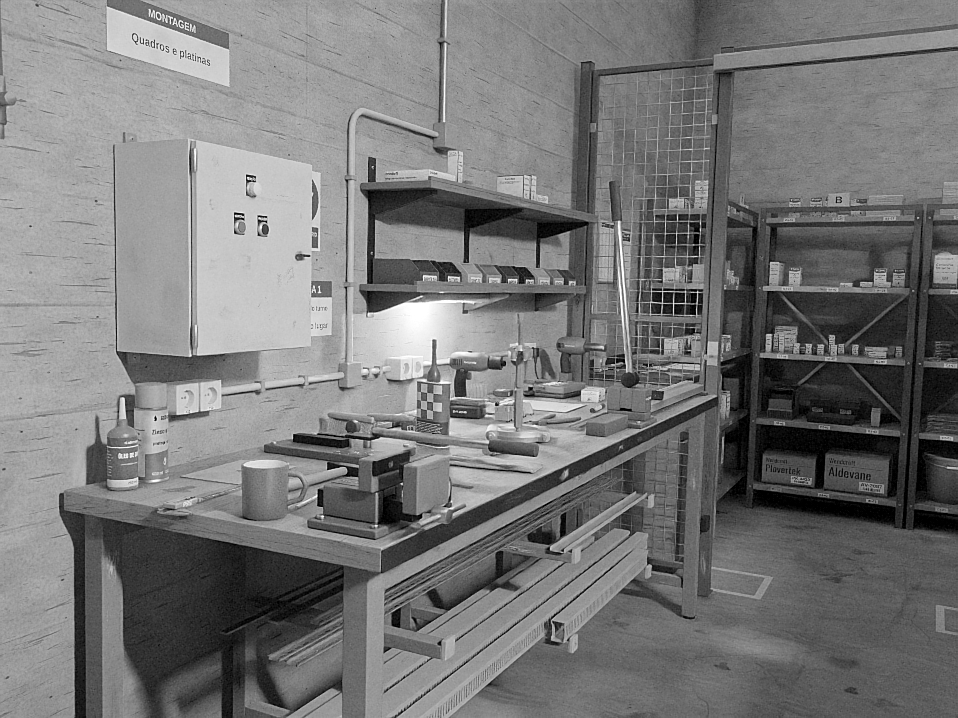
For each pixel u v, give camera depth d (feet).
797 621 11.667
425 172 8.140
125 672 6.236
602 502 13.444
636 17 15.356
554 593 9.257
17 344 5.354
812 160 18.201
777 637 11.109
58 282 5.576
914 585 13.249
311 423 7.932
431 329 9.729
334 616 6.524
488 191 9.031
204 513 5.128
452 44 9.775
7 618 5.409
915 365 17.569
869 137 17.694
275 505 5.001
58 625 5.729
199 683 6.886
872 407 17.973
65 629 5.778
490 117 10.689
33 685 5.598
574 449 7.419
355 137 8.271
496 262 11.066
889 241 17.644
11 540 5.399
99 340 5.872
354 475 6.133
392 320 9.017
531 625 8.189
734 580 13.240
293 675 7.922
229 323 5.907
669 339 16.059
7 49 5.197
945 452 16.985
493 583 9.509
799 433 18.648
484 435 8.005
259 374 7.280
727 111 11.927
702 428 11.429
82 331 5.752
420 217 9.386
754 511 17.419
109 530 5.653
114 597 5.722
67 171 5.588
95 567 5.651
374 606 4.748
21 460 5.424
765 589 12.873
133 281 5.868
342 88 8.052
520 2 11.238
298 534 4.772
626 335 8.886
